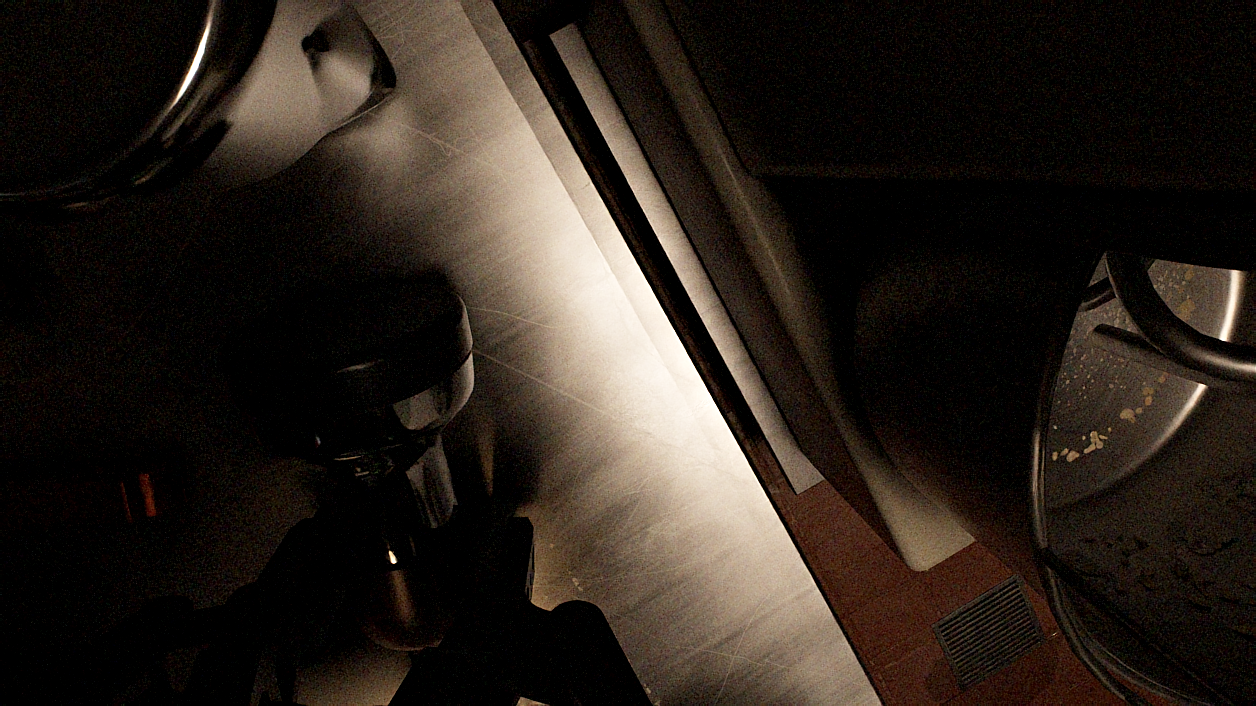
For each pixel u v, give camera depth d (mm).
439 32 176
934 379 465
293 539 180
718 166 586
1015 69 219
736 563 221
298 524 186
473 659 131
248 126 117
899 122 308
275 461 196
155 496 185
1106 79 185
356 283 187
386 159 181
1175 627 494
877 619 1313
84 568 196
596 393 202
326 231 184
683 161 660
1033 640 1373
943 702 1383
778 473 1219
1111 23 174
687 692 229
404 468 162
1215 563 549
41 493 178
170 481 187
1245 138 160
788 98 412
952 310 448
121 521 181
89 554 196
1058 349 350
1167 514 608
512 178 186
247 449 194
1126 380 642
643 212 889
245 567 202
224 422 192
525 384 199
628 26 576
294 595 160
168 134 101
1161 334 409
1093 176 214
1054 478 657
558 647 141
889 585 1299
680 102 574
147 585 200
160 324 184
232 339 155
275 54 112
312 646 166
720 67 497
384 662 193
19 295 178
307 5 123
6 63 95
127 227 177
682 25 527
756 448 1206
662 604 221
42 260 176
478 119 182
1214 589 529
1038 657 1387
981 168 271
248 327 161
